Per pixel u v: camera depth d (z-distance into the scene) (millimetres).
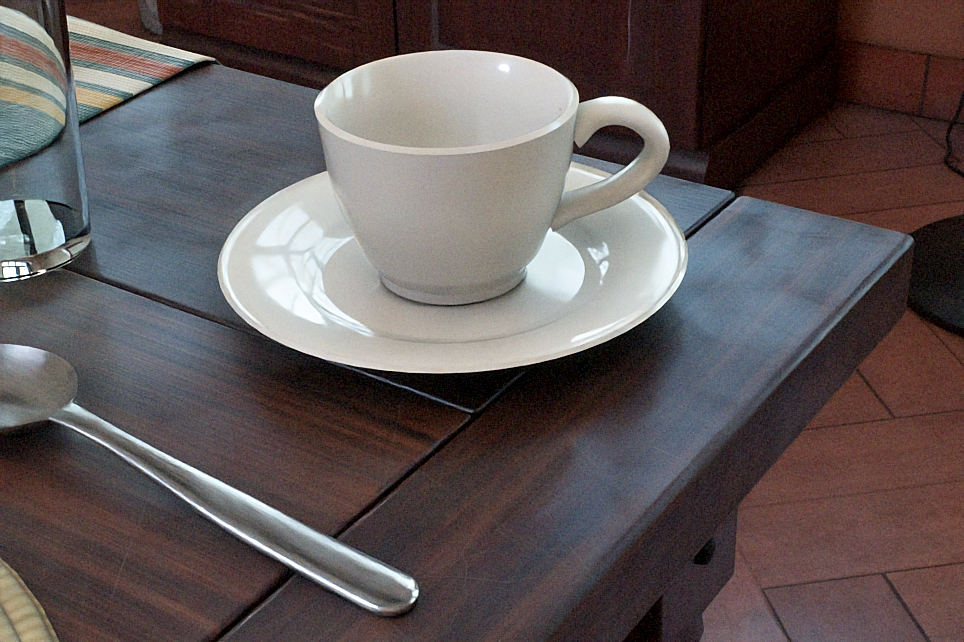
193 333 517
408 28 2425
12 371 486
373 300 518
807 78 2464
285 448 457
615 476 440
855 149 2435
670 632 578
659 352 497
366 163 477
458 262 493
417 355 474
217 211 596
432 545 415
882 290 543
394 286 518
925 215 2232
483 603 395
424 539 418
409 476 444
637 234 539
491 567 407
